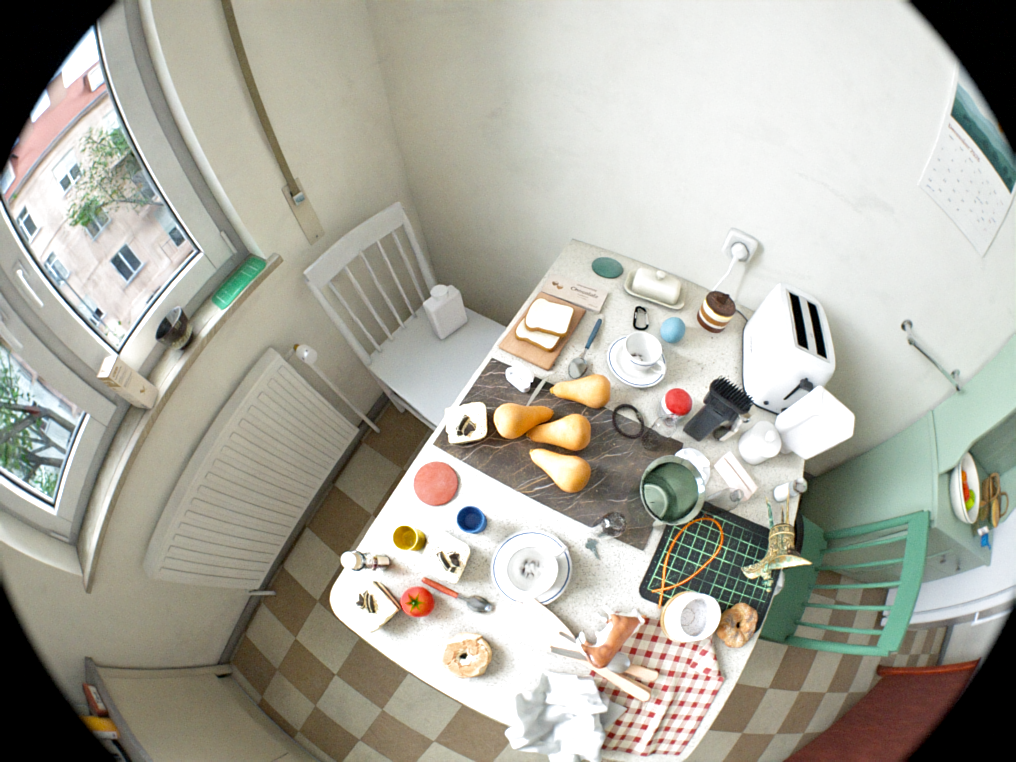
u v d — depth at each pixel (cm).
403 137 90.1
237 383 78.8
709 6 26.1
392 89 74.0
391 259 120.2
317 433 108.0
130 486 47.0
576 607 48.9
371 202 97.7
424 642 46.3
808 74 25.9
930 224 25.5
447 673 43.2
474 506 54.1
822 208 46.4
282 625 100.6
